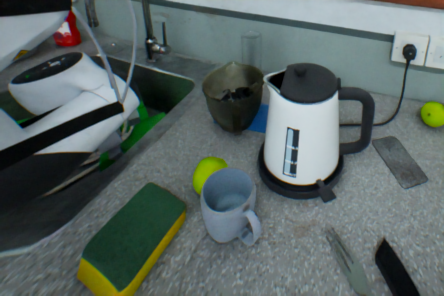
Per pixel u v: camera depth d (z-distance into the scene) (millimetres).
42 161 406
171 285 396
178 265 406
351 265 402
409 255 423
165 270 405
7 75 813
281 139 476
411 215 467
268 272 394
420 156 595
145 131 767
